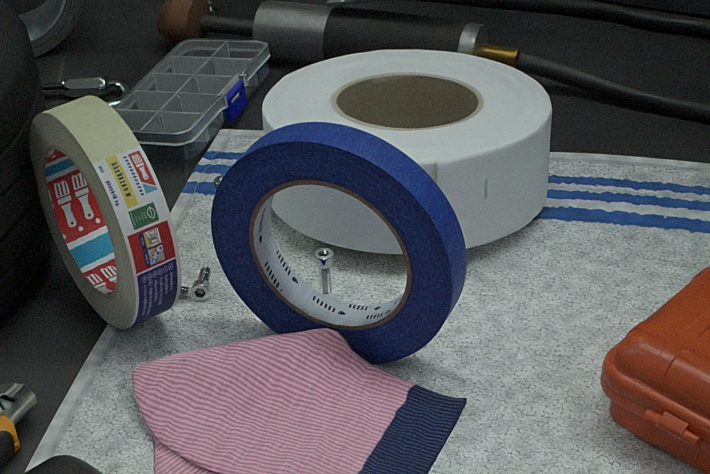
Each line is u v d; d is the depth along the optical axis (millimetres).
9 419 631
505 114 720
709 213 753
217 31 915
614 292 702
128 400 659
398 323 639
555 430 629
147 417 634
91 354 686
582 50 908
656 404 587
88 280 698
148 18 976
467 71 770
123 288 655
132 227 623
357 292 711
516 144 694
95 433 643
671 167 789
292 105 733
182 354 655
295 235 752
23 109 681
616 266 718
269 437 624
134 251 628
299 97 742
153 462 626
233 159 815
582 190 773
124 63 925
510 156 694
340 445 618
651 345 589
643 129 829
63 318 716
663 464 609
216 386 640
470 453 620
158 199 627
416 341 641
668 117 839
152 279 643
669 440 602
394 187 587
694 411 579
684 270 714
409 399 642
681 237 736
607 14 935
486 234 712
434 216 592
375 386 645
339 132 594
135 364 678
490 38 925
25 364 689
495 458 617
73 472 571
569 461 614
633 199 765
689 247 729
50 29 927
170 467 618
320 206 709
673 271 713
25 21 954
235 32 911
